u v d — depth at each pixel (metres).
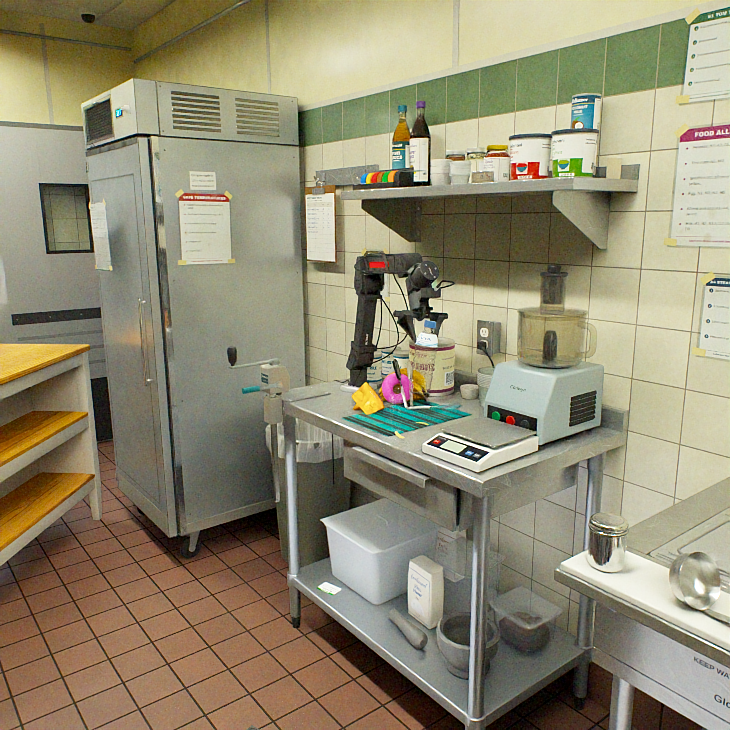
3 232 3.963
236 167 2.735
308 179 2.947
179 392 2.748
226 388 2.878
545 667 1.907
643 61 1.678
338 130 2.723
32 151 3.978
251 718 2.020
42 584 2.775
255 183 2.799
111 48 4.267
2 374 2.591
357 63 2.568
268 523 3.314
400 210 2.372
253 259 2.853
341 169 2.711
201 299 2.739
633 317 1.797
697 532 1.287
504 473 1.554
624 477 1.887
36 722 2.011
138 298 2.617
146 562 2.946
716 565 1.047
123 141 2.600
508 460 1.617
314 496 2.724
